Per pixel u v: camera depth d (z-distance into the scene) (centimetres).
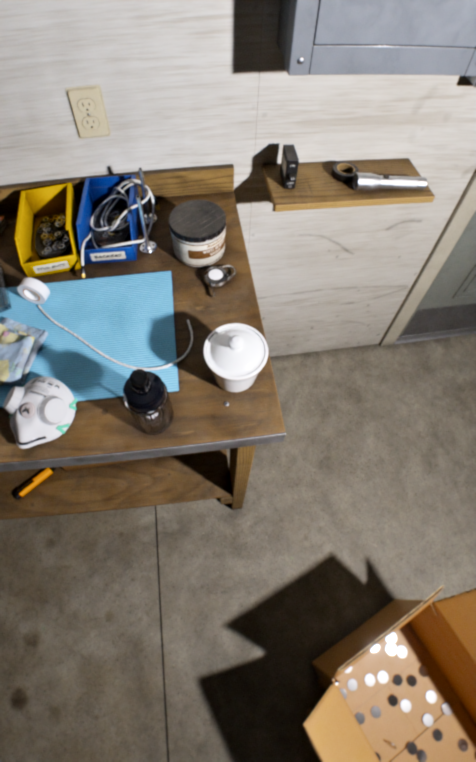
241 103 83.2
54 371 69.2
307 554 129.0
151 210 94.9
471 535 131.2
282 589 122.8
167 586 123.1
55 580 123.1
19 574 123.7
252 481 143.4
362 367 171.2
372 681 106.7
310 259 126.5
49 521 133.9
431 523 134.0
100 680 107.6
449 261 136.8
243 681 108.2
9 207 93.2
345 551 129.4
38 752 97.0
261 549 130.0
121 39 70.0
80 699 104.7
